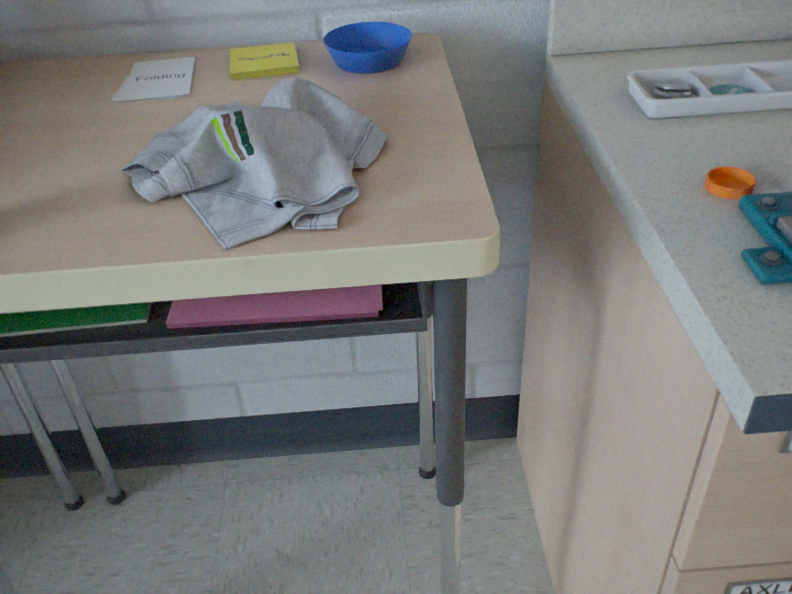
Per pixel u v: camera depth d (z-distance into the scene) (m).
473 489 1.322
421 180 0.661
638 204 0.671
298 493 1.333
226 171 0.661
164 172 0.639
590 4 0.909
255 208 0.631
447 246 0.587
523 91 1.011
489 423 1.390
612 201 0.741
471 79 0.996
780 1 0.921
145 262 0.583
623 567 0.797
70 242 0.610
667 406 0.638
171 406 1.318
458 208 0.622
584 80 0.884
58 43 0.935
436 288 0.683
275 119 0.657
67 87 0.862
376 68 0.845
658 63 0.912
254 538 1.266
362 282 0.603
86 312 0.752
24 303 0.595
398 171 0.675
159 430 1.347
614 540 0.822
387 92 0.810
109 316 0.745
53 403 1.297
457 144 0.710
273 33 0.944
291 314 0.729
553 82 0.932
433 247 0.587
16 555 1.262
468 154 0.694
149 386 1.287
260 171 0.622
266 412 1.342
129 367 1.259
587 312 0.859
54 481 1.379
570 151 0.879
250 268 0.588
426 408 1.241
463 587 1.179
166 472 1.383
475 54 0.976
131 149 0.733
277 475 1.366
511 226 1.138
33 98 0.842
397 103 0.787
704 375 0.560
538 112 1.030
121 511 1.321
